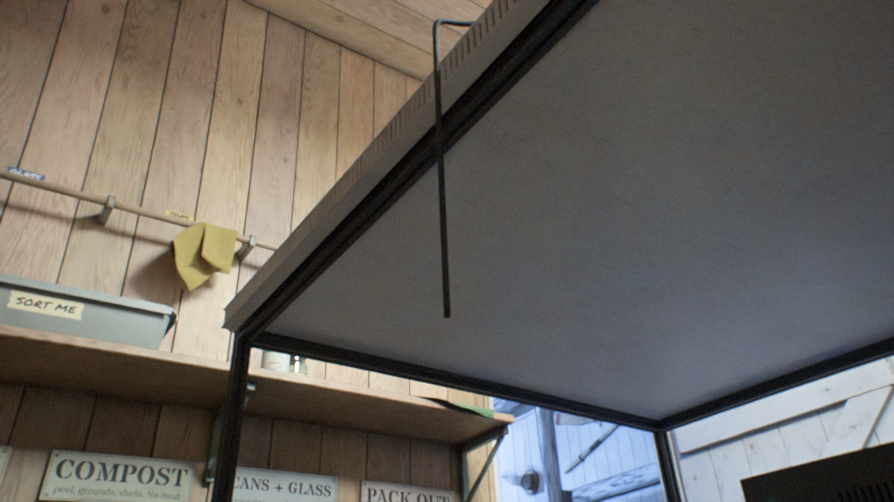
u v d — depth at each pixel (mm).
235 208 2215
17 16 2123
